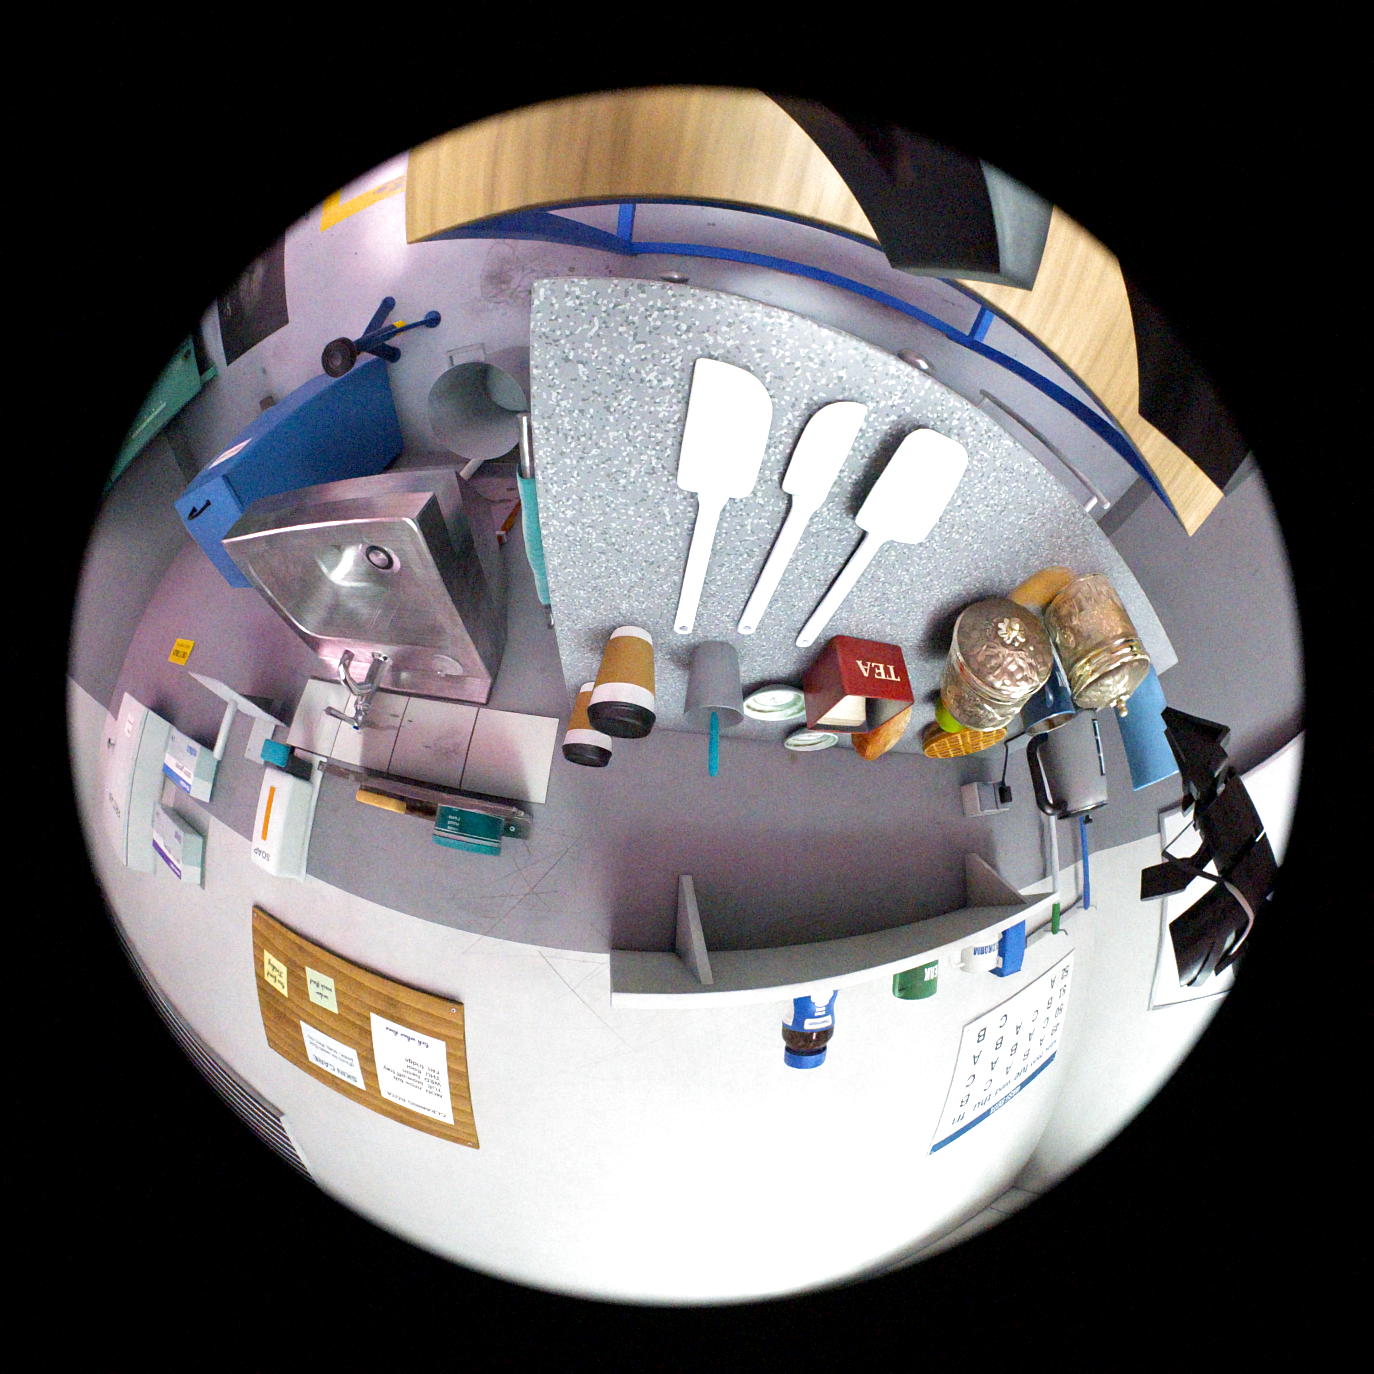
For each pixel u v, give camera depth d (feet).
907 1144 0.921
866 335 1.848
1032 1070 1.125
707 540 0.837
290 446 1.240
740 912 1.751
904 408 0.482
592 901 1.640
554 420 0.569
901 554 0.833
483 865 1.590
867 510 0.672
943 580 0.889
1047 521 0.596
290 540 0.855
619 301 0.355
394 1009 1.041
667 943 1.613
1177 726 0.347
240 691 1.462
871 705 1.385
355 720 1.519
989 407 2.055
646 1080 1.216
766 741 2.225
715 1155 0.960
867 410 0.508
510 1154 0.735
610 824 1.834
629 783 1.950
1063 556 0.672
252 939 0.805
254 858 0.935
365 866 1.390
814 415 0.523
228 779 1.194
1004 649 0.791
